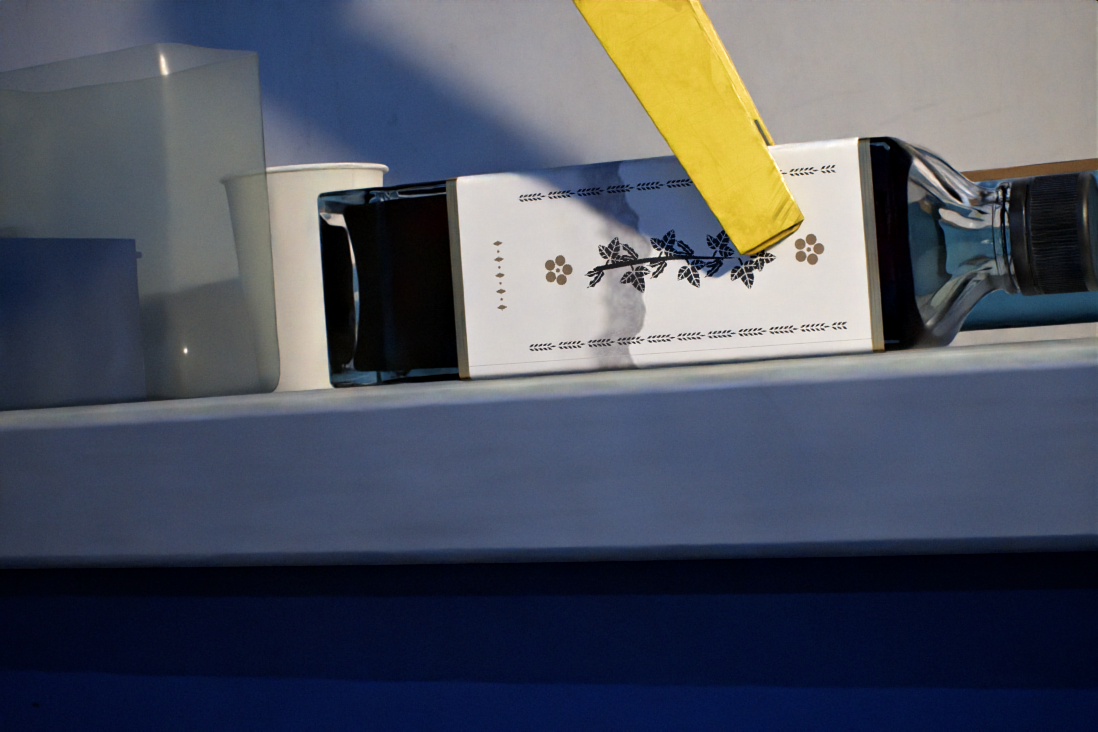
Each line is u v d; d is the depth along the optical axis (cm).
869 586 39.8
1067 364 34.1
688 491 37.5
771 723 40.9
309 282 121.5
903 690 39.5
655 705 42.1
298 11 143.6
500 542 39.5
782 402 36.6
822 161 61.3
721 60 61.4
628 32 60.2
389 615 45.2
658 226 63.0
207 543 43.0
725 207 61.3
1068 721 37.9
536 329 64.3
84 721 49.7
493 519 39.6
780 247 61.8
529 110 135.0
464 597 44.2
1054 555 38.0
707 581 41.4
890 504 35.7
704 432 37.3
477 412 39.6
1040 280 61.2
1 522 45.8
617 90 131.8
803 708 40.5
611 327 63.6
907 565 39.4
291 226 121.1
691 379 37.5
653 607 42.0
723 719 41.4
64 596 49.8
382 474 40.7
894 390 35.5
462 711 44.4
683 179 62.7
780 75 126.4
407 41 139.4
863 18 123.6
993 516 34.8
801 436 36.4
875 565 39.7
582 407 38.5
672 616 41.8
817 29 125.0
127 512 44.0
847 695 40.1
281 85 144.6
